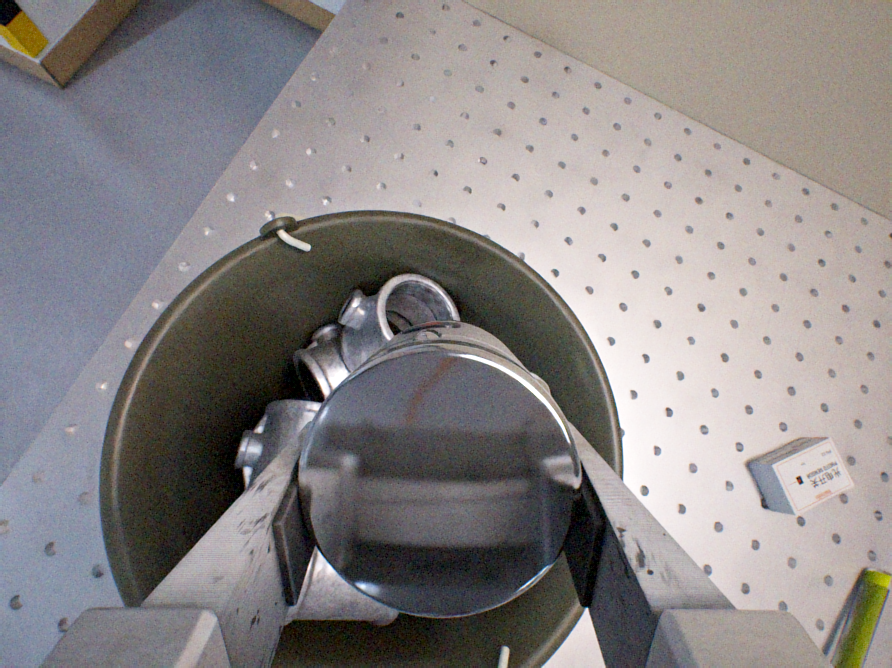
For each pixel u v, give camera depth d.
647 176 0.642
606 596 0.081
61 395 1.204
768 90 0.595
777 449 0.571
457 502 0.085
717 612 0.060
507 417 0.084
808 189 0.678
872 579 0.534
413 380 0.084
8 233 1.280
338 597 0.279
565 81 0.660
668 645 0.057
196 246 0.529
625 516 0.081
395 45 0.633
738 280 0.623
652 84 0.657
